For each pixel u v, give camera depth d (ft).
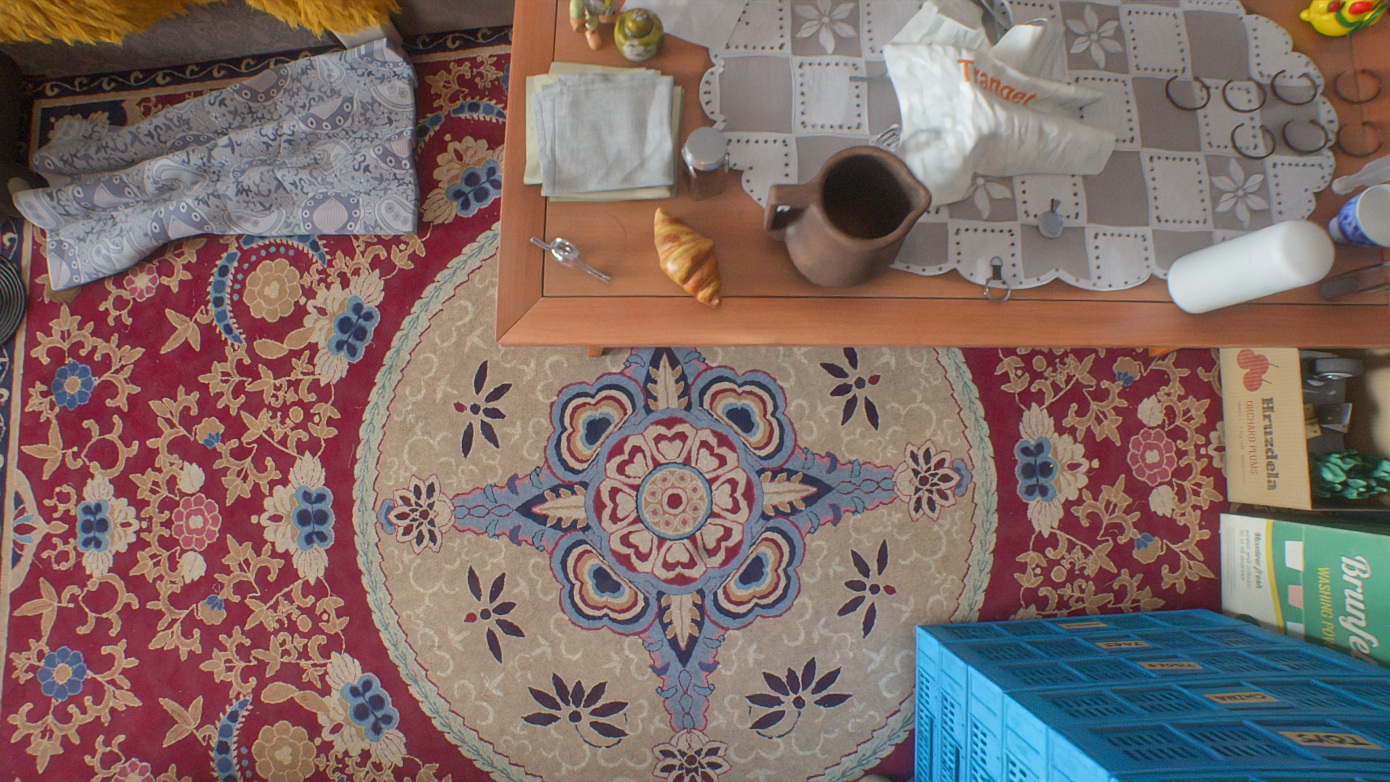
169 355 4.427
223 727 4.124
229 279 4.495
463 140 4.618
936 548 4.298
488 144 4.615
